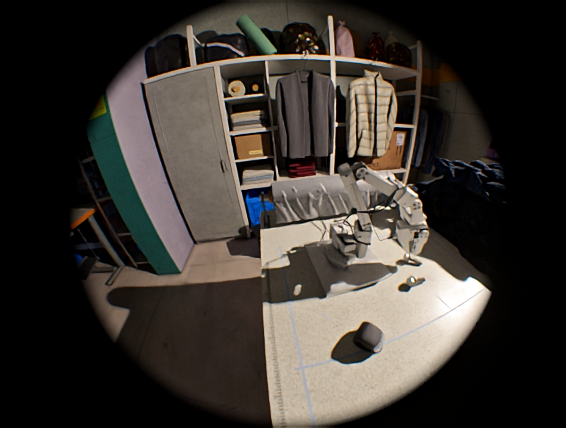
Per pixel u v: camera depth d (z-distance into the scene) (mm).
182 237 1544
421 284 330
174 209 1466
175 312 1053
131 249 1723
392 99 1210
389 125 1319
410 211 305
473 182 371
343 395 180
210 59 1012
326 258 428
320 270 395
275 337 274
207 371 723
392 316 281
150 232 1147
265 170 1559
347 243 381
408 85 1615
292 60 1095
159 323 961
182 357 777
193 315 1042
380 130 1328
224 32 1158
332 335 269
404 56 1115
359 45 1320
